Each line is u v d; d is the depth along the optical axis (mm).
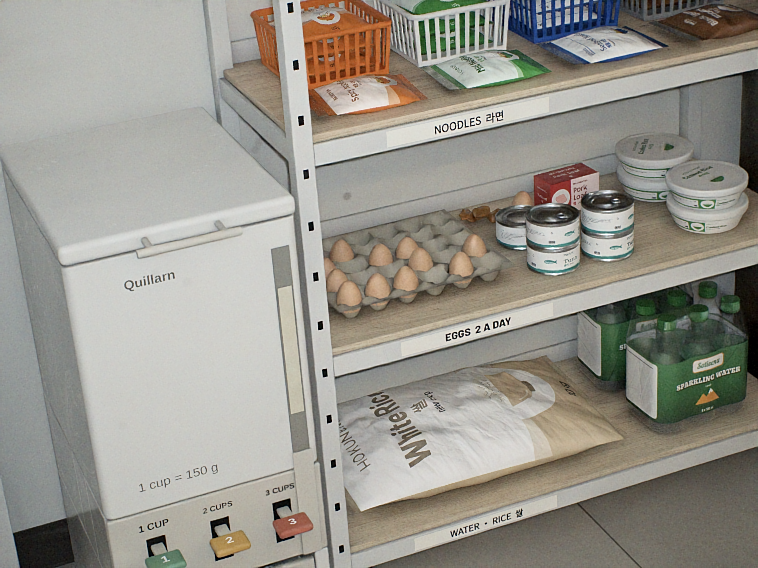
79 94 2447
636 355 2737
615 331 2827
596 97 2358
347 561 2516
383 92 2271
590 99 2356
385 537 2536
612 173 2877
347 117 2257
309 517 2337
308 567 2374
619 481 2680
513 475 2667
